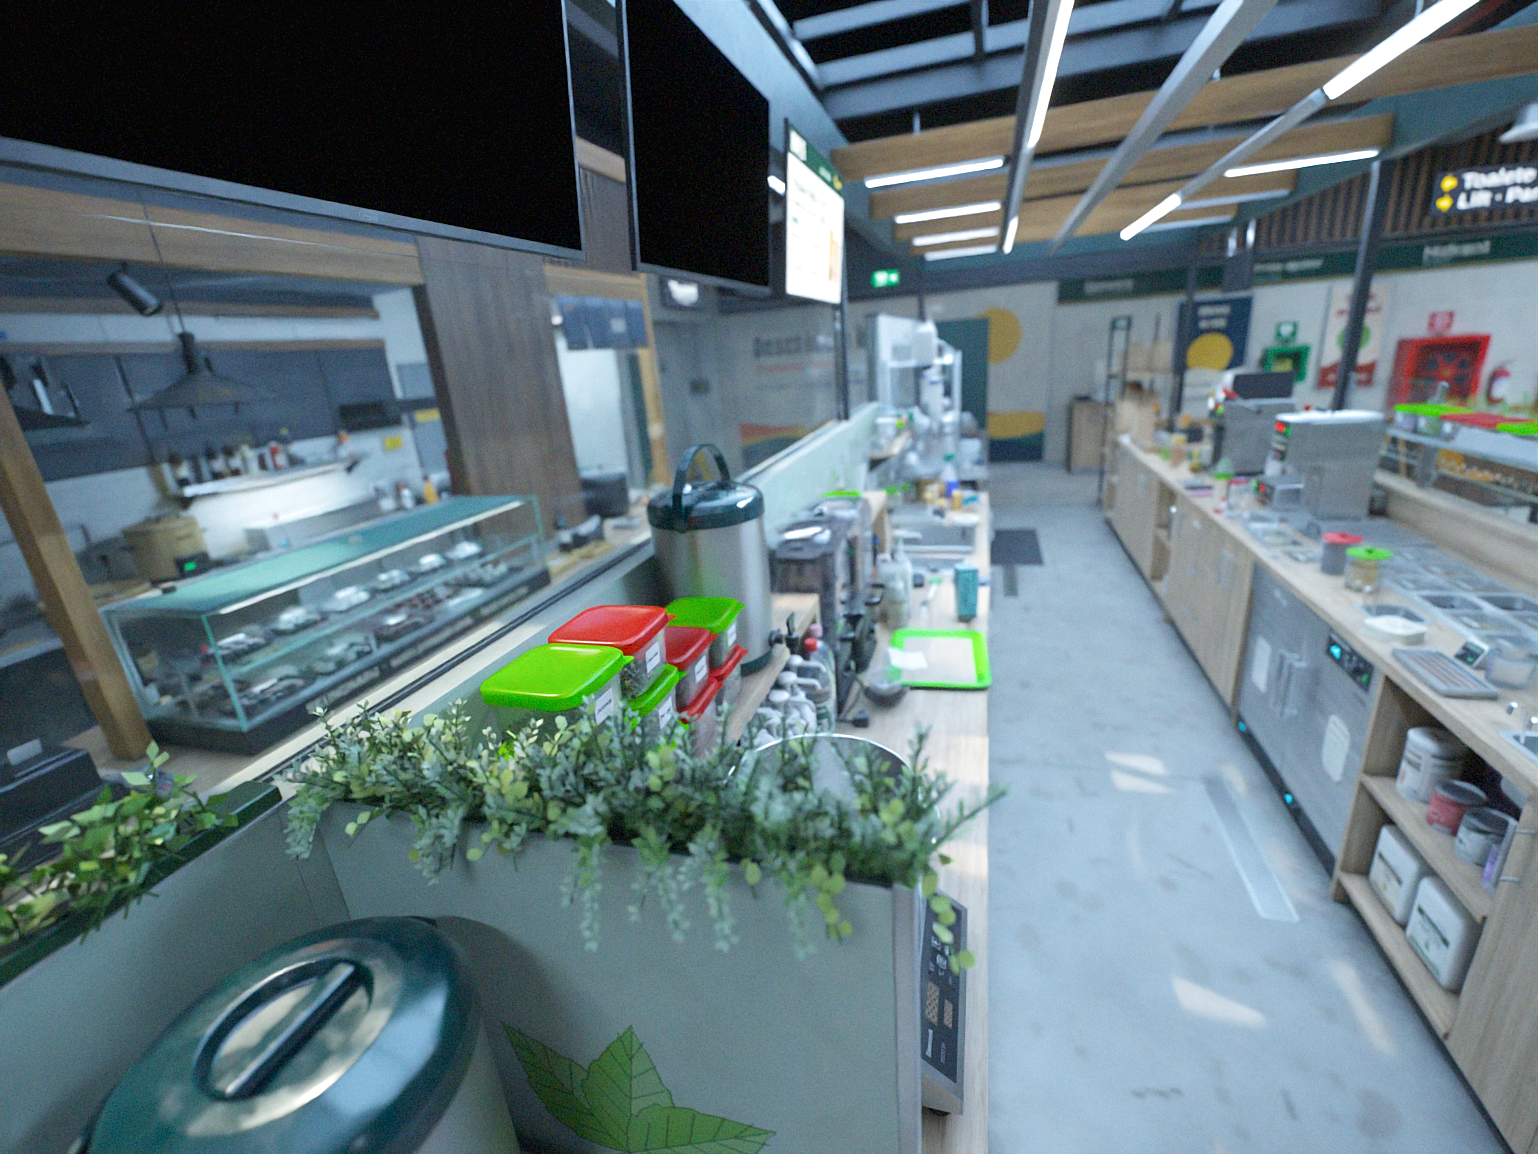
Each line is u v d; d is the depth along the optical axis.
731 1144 0.665
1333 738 2.313
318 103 0.682
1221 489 3.713
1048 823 2.732
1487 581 2.430
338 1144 0.412
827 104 6.877
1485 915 1.586
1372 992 1.951
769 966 0.568
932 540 3.395
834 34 6.032
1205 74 1.956
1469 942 1.745
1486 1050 1.563
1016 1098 1.764
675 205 1.456
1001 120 2.875
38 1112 0.492
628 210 1.300
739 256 1.851
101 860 0.521
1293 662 2.533
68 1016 0.508
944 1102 0.886
